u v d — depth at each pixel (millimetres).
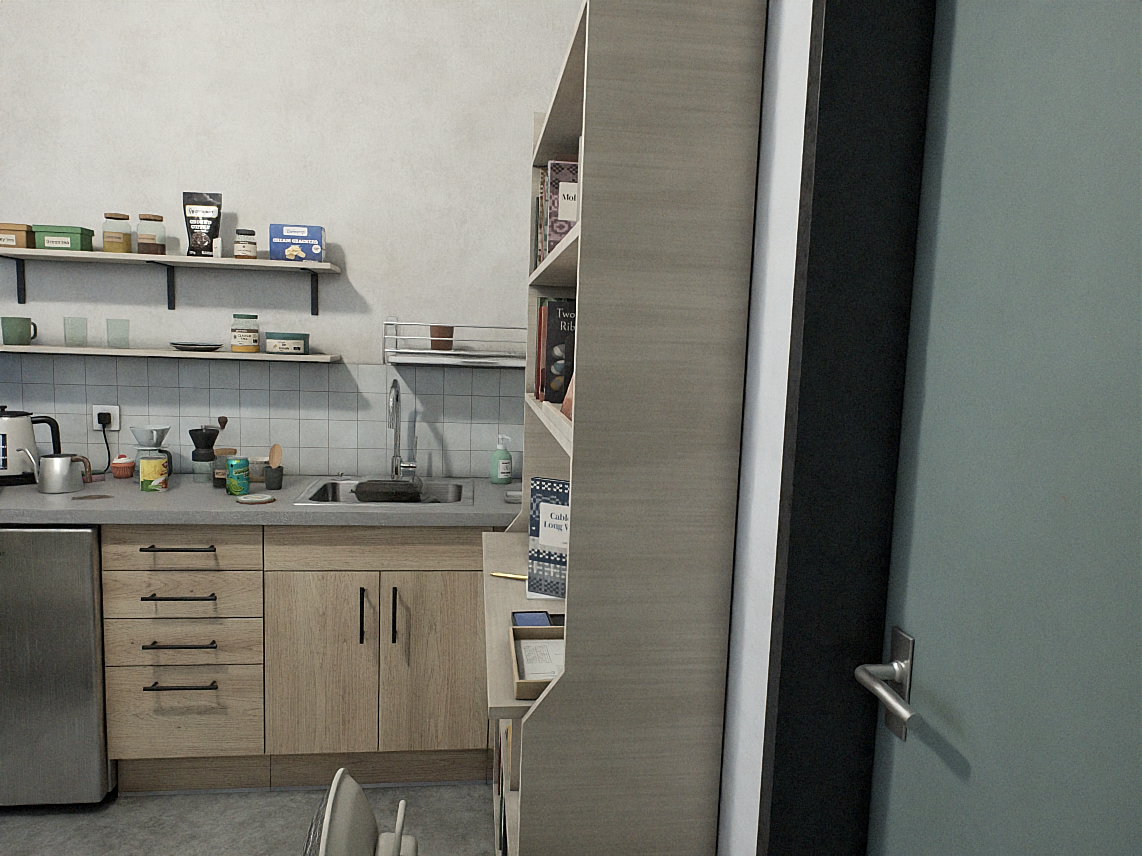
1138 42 647
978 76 854
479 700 2428
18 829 2214
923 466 942
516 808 1600
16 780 2243
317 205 2734
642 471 1161
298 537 2303
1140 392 637
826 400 974
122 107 2623
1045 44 754
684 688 1209
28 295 2652
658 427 1157
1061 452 721
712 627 1203
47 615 2202
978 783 827
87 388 2699
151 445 2566
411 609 2369
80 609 2211
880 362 977
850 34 926
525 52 2763
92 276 2670
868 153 945
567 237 1268
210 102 2655
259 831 2245
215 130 2666
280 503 2350
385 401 2829
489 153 2786
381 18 2691
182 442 2758
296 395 2788
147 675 2294
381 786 2486
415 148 2753
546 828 1206
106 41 2594
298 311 2766
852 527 997
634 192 1113
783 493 1008
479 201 2801
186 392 2741
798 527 988
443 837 2248
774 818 1030
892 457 993
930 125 943
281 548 2301
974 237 855
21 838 2176
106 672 2279
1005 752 787
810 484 984
